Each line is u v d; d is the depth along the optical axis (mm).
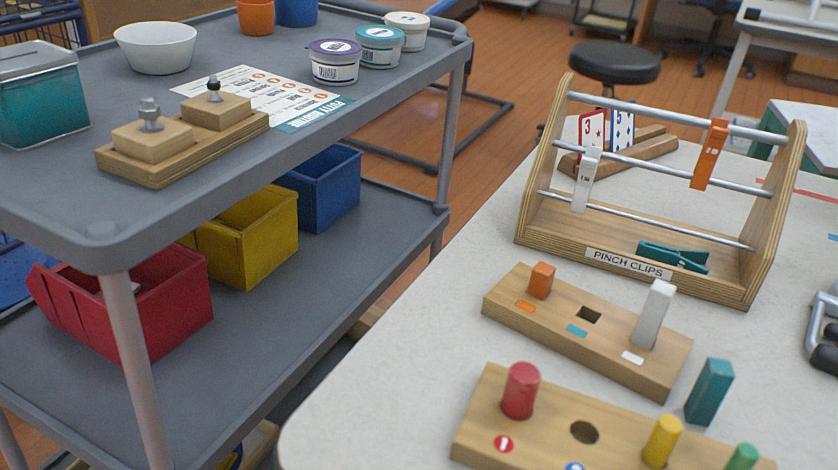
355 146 2597
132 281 1039
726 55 3864
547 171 805
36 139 671
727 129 669
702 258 744
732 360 630
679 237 798
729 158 1041
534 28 4442
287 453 501
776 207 665
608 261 735
